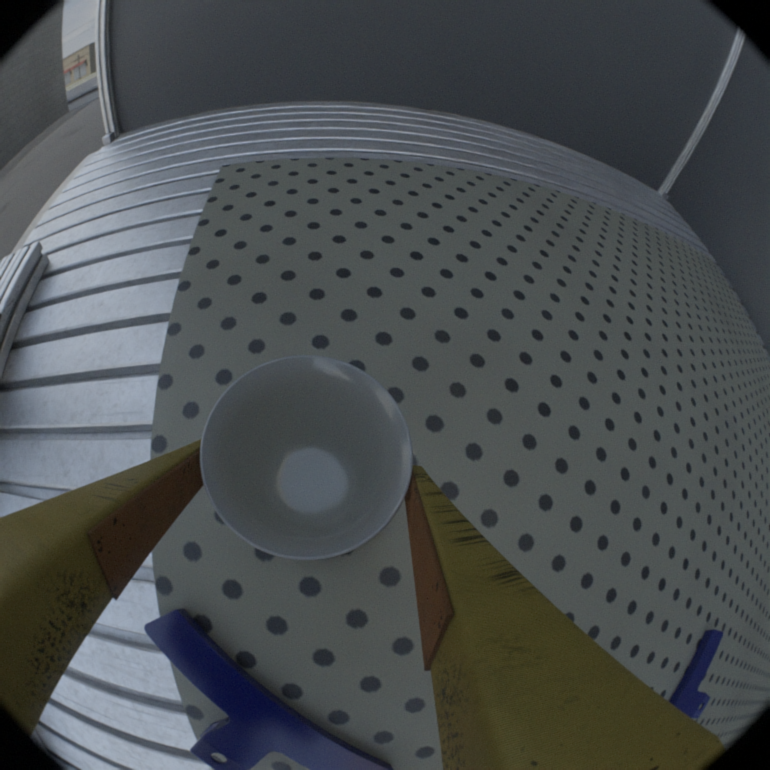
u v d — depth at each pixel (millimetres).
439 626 51
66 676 67
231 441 115
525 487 178
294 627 127
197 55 283
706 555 166
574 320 251
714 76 210
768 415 281
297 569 142
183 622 108
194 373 179
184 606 120
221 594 128
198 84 335
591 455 194
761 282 378
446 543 71
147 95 310
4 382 142
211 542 139
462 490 173
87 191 260
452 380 203
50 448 136
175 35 228
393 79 411
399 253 249
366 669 122
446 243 265
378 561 150
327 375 126
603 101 417
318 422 150
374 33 324
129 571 57
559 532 168
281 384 125
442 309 229
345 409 136
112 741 51
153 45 225
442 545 70
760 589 143
